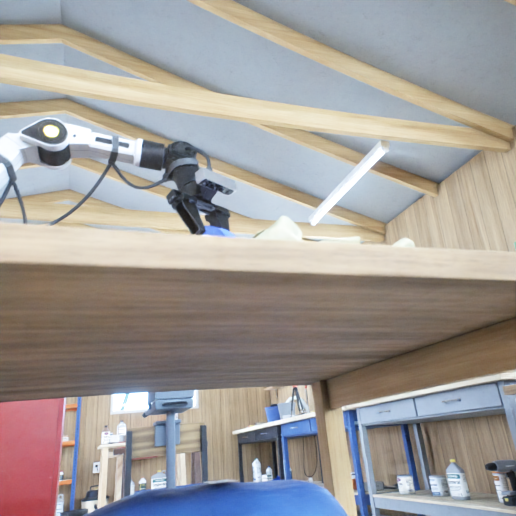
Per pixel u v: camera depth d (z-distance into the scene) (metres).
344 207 4.914
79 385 1.201
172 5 3.345
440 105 3.484
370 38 3.241
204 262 0.539
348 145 4.126
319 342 0.962
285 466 5.604
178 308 0.668
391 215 4.874
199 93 2.951
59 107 4.337
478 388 2.975
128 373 1.111
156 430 2.968
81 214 4.115
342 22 3.184
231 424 7.469
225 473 7.219
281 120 3.074
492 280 0.658
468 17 3.013
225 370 1.190
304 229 4.737
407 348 1.092
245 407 7.617
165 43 3.622
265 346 0.959
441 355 1.035
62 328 0.713
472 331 0.960
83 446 6.795
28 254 0.486
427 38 3.169
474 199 3.896
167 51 3.680
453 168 4.127
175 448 2.985
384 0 3.015
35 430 2.578
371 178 4.438
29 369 0.965
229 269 0.546
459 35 3.116
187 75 3.835
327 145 4.094
